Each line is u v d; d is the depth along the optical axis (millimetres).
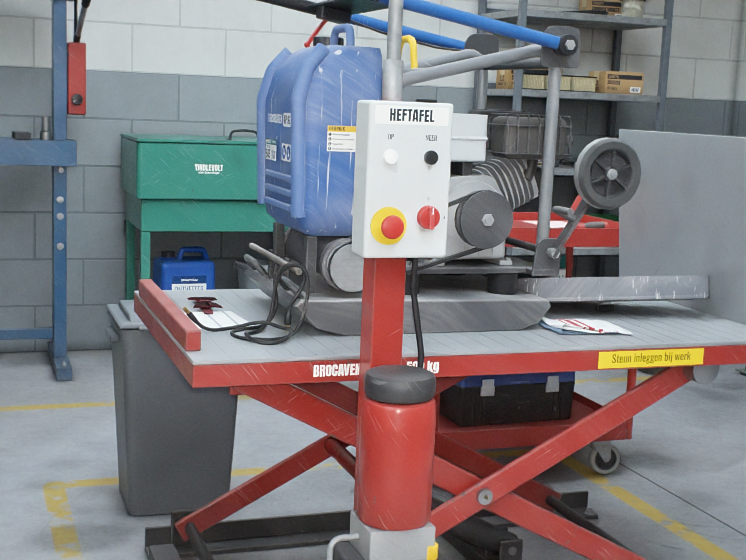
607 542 2499
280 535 2939
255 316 2477
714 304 2727
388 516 1937
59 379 4446
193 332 2108
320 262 2345
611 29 5526
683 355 2385
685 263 2822
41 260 4866
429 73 2343
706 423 4226
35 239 4844
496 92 5165
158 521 3032
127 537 2915
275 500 3227
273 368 2091
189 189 4492
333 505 3207
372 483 1941
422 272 2410
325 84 2280
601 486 3466
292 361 2103
